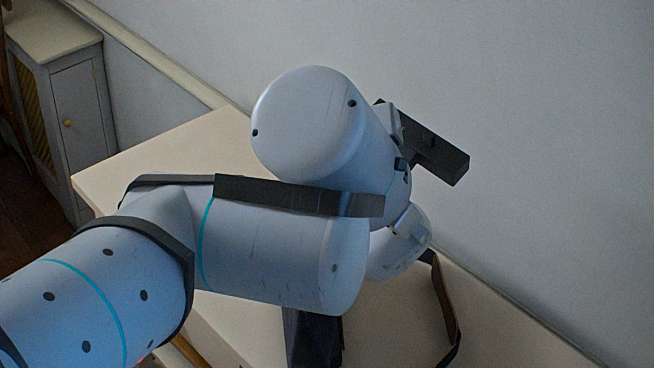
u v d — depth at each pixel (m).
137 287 0.519
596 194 1.153
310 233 0.592
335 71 0.612
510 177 1.288
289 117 0.608
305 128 0.601
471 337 1.298
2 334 0.415
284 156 0.601
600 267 1.206
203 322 1.332
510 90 1.207
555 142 1.178
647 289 1.143
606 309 1.231
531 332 1.306
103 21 2.301
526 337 1.297
